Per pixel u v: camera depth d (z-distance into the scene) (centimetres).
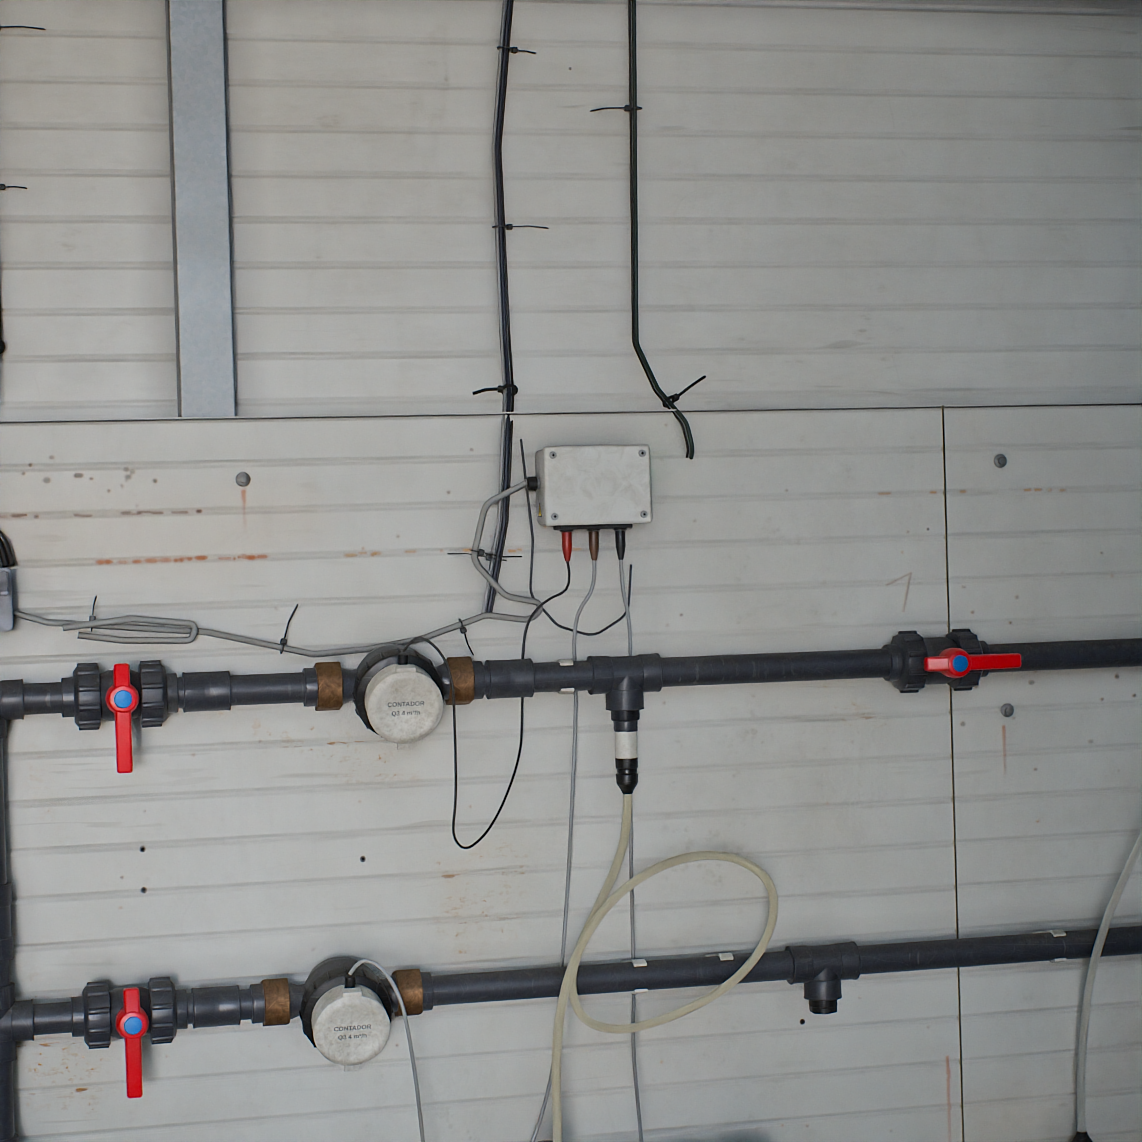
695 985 260.3
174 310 261.2
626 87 272.8
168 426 253.0
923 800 272.7
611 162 272.3
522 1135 261.9
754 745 268.0
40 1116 250.1
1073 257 285.4
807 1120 269.6
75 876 250.9
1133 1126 278.6
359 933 257.8
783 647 268.7
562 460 257.0
